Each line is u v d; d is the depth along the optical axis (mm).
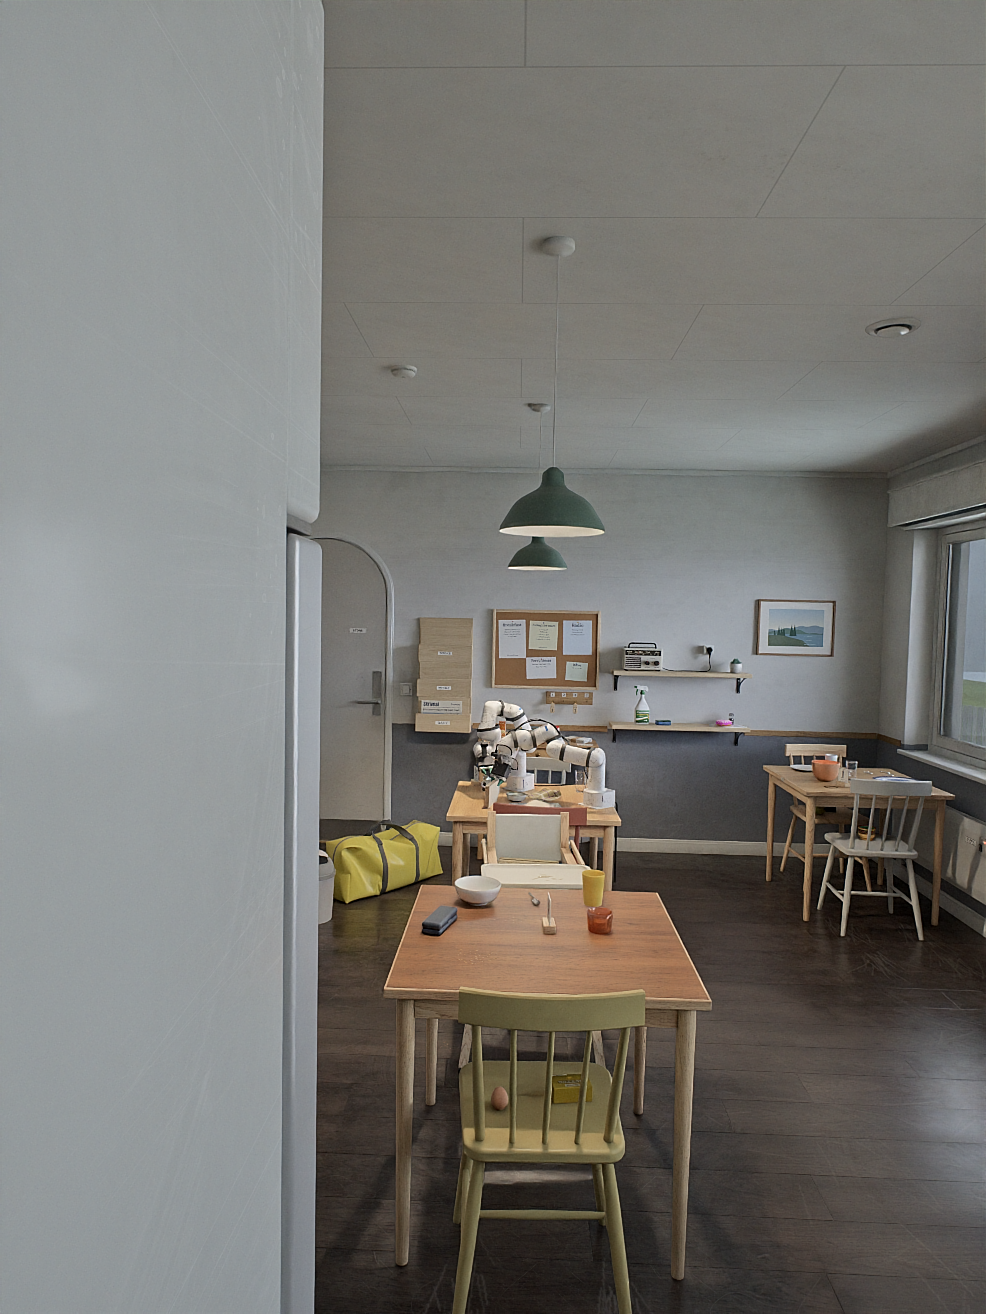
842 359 3314
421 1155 2571
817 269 2476
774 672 5886
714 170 1943
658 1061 3146
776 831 5944
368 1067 3064
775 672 5885
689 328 2998
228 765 238
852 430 4527
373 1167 2511
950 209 2103
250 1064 264
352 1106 2819
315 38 319
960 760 5068
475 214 2180
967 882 4498
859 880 5418
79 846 157
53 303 144
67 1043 154
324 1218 2295
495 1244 2213
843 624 5849
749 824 5949
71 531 152
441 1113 2790
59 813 150
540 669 5937
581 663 5923
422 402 4119
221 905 234
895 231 2226
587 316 2900
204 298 212
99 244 159
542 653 5932
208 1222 230
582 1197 2399
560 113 1736
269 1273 291
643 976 2154
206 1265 229
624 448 5128
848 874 4473
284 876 317
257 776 265
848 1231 2287
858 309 2784
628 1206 2366
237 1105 252
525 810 3582
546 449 5208
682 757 5943
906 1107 2880
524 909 2629
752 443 4909
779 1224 2308
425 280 2616
